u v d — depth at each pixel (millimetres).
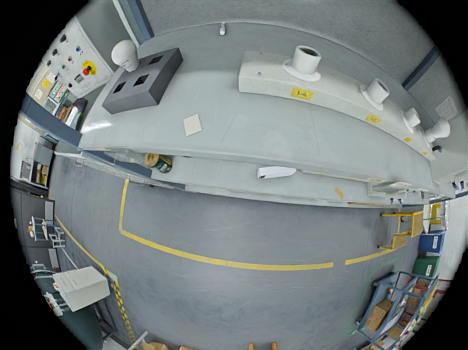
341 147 182
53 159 1257
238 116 191
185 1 185
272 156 177
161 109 198
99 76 276
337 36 261
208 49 242
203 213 1086
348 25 191
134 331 656
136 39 339
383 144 187
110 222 1037
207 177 580
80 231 969
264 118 191
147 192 1120
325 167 176
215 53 235
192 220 1072
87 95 329
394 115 167
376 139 188
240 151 179
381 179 178
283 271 973
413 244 901
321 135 186
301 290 921
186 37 271
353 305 809
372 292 821
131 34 294
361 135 189
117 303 773
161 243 1019
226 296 918
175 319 817
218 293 924
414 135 160
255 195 991
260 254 1012
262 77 168
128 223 1047
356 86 175
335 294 881
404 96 250
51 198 1028
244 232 1054
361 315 734
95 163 401
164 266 969
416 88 218
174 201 1105
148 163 467
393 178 171
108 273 877
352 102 165
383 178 172
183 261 989
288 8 214
